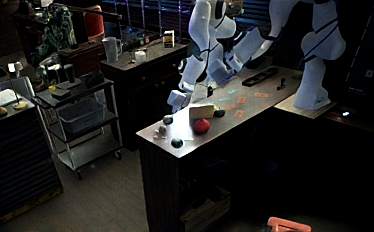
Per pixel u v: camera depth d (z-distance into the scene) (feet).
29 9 16.778
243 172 7.579
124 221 8.953
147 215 8.123
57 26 14.573
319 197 8.640
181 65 5.806
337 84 7.034
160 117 11.088
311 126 8.019
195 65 5.543
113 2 24.195
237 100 6.848
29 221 9.479
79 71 13.421
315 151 8.277
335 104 6.182
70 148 11.127
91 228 8.923
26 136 8.411
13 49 22.673
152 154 6.340
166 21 20.561
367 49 5.566
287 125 8.299
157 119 11.048
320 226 7.920
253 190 8.672
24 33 17.669
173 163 5.880
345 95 6.667
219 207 7.899
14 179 8.861
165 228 7.632
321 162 8.298
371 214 7.889
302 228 5.845
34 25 16.001
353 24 6.248
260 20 16.104
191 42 19.417
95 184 10.367
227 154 7.712
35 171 9.115
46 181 9.532
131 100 9.930
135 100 10.048
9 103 8.337
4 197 8.972
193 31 5.765
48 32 14.800
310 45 5.530
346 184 8.046
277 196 8.877
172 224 7.212
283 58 7.719
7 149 8.252
